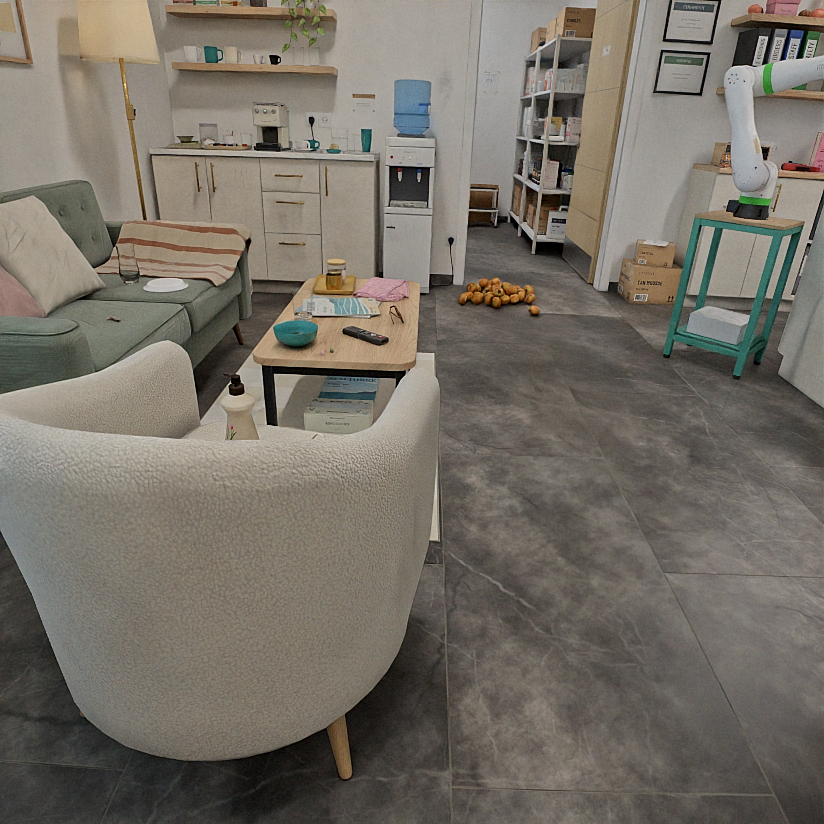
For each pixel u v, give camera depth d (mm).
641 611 1456
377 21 3571
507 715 1185
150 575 701
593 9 4600
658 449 2200
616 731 1160
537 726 1165
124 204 3284
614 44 4001
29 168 2463
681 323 3654
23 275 1901
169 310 2070
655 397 2626
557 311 3777
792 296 3923
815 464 2141
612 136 4000
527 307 3832
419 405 1078
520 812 1014
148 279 2421
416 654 1315
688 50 3601
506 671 1282
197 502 656
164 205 3618
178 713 842
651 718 1188
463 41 3610
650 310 3887
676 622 1426
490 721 1172
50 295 1964
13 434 648
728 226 2677
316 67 3519
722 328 2880
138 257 2657
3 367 1437
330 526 776
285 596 781
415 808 1015
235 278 2695
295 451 711
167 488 640
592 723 1175
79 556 692
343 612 874
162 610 735
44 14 2491
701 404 2578
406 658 1304
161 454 633
